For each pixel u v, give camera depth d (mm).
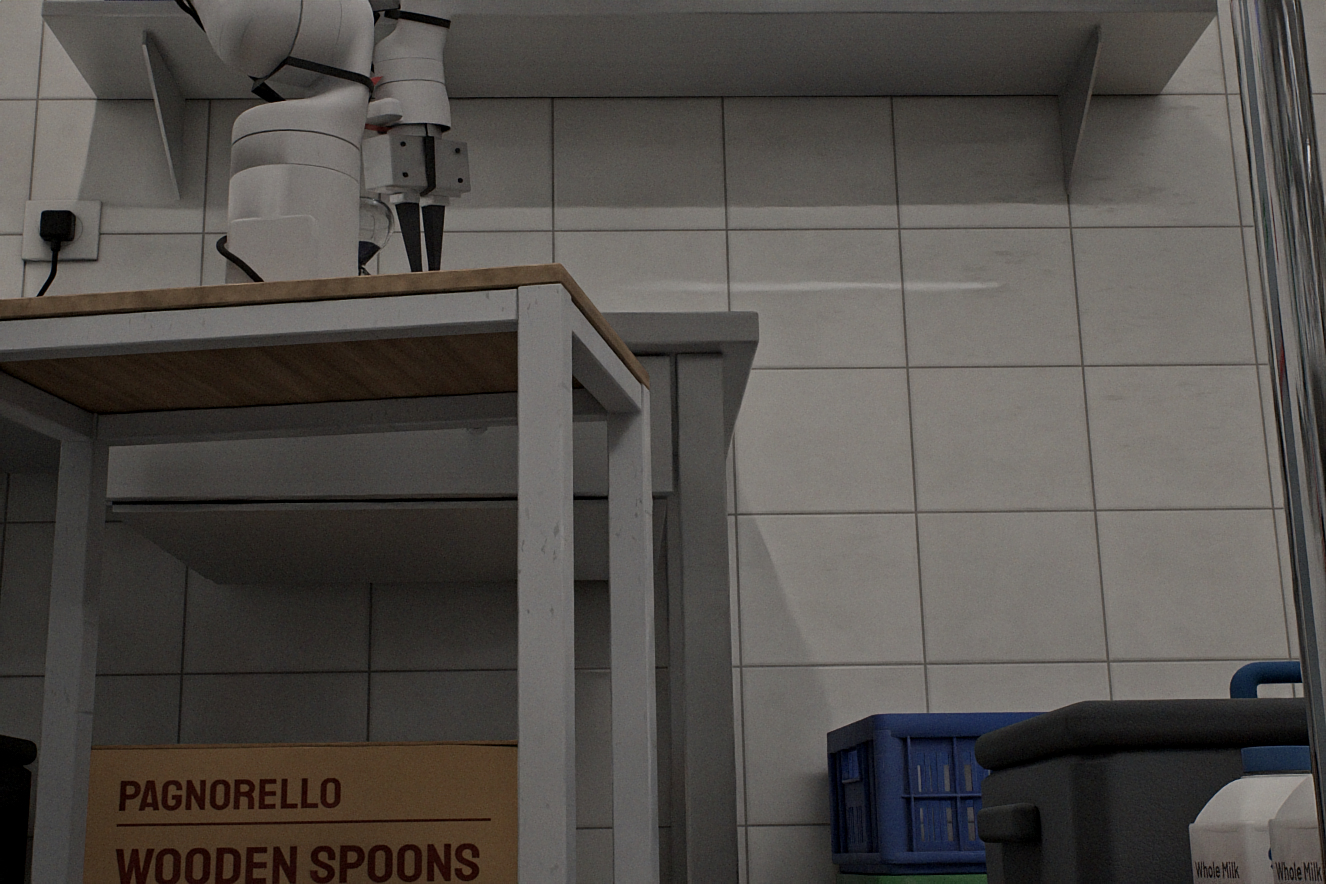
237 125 1424
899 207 2329
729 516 2216
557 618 1161
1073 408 2263
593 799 2121
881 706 2159
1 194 2303
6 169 2312
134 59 2223
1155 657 2183
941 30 2181
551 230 2309
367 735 2135
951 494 2230
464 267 2293
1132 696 2169
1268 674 1199
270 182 1392
